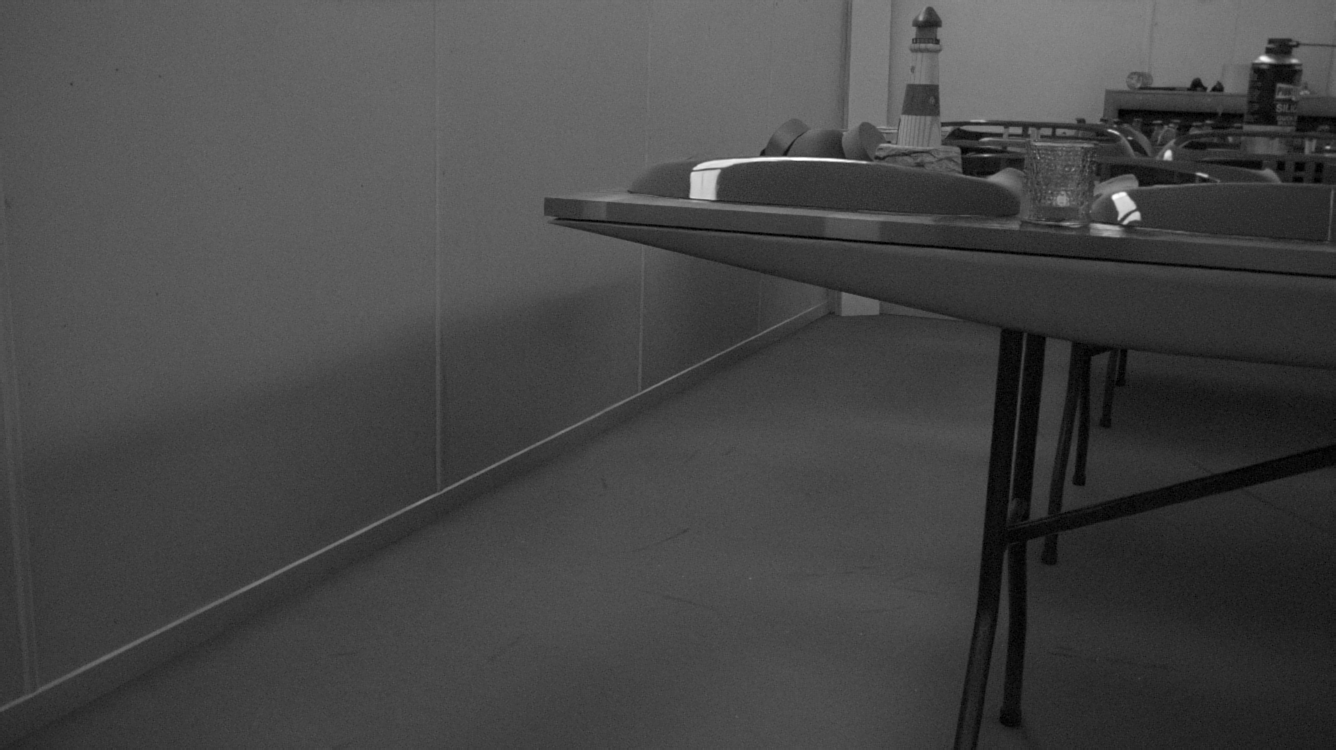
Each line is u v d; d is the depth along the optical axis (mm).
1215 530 2789
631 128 3394
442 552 2504
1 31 1627
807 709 1920
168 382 1958
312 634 2118
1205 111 4545
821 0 4822
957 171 1385
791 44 4550
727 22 3953
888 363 4393
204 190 1984
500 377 2896
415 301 2550
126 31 1811
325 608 2223
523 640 2123
